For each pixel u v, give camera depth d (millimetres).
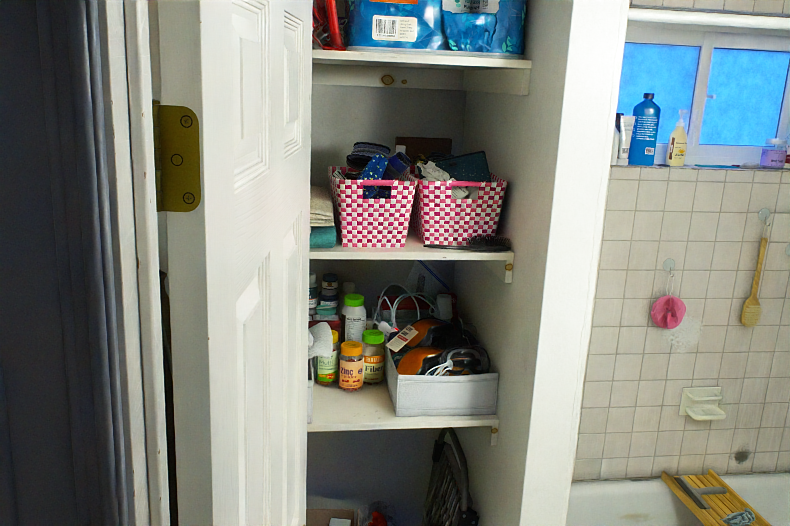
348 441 2529
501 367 1887
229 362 711
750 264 2568
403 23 1608
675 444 2726
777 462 2821
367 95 2223
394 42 1618
